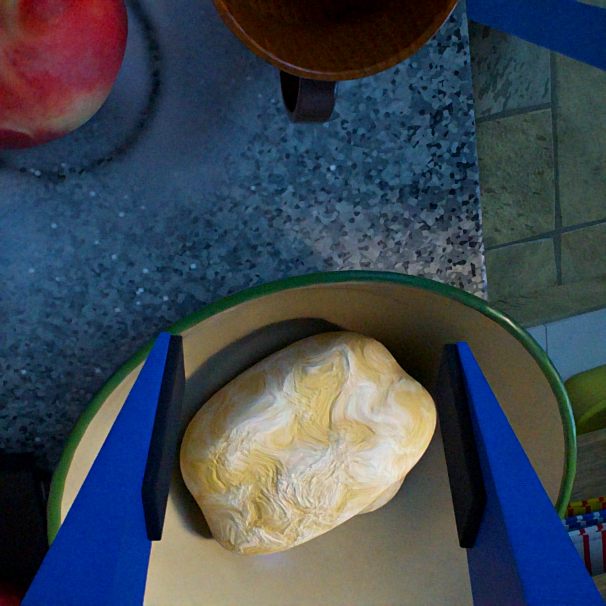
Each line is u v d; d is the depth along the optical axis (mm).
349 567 453
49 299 392
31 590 94
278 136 380
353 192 400
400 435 391
